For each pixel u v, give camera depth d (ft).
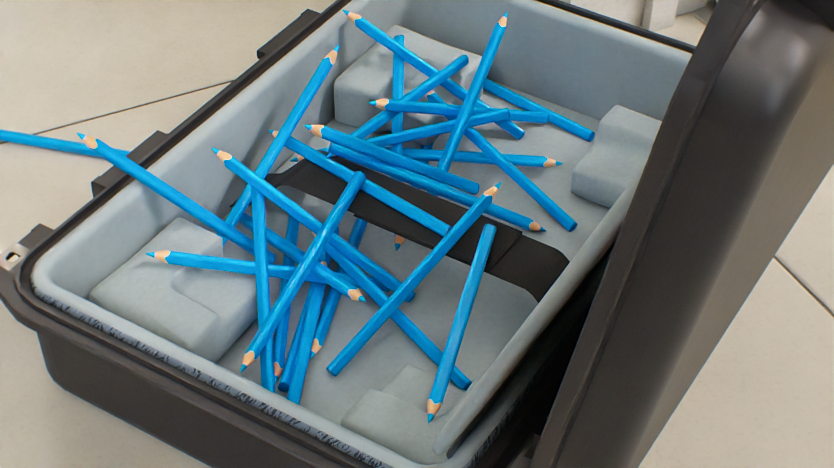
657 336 2.086
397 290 3.200
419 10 4.021
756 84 1.773
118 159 3.171
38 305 2.953
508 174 3.626
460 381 3.144
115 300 3.137
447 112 3.659
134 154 3.346
